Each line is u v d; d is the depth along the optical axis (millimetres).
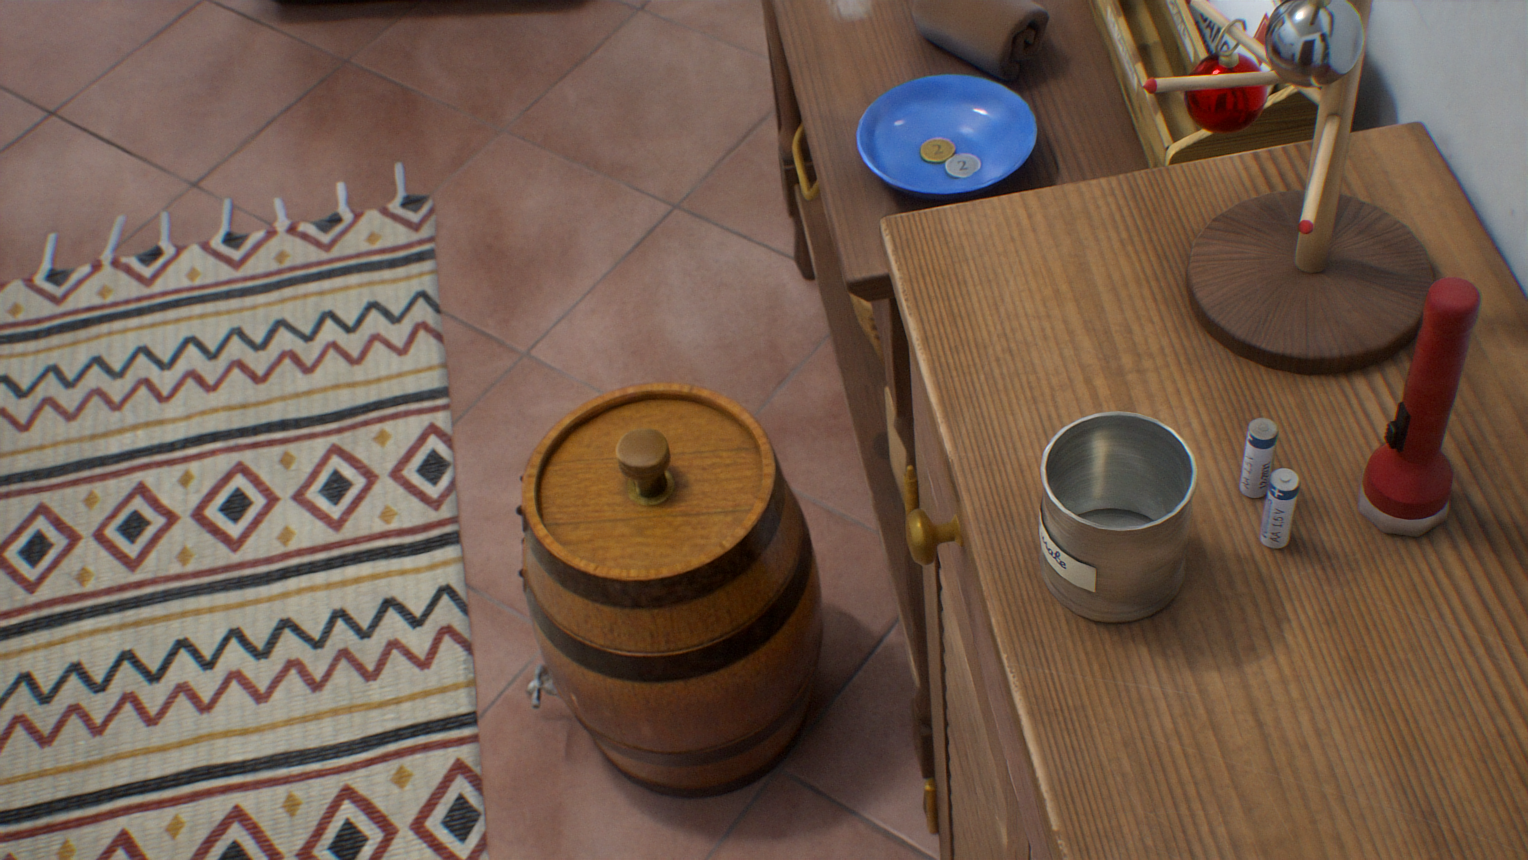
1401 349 1063
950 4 1382
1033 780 927
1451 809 883
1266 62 1020
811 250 2204
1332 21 881
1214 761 911
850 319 2128
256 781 2015
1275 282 1078
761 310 2388
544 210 2545
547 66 2739
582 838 1939
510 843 1944
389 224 2550
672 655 1723
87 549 2241
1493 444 1015
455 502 2231
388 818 1970
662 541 1704
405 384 2360
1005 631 970
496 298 2448
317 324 2442
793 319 2373
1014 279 1126
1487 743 903
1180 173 1170
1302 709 924
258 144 2691
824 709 2009
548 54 2756
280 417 2345
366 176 2624
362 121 2701
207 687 2098
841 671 2037
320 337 2427
